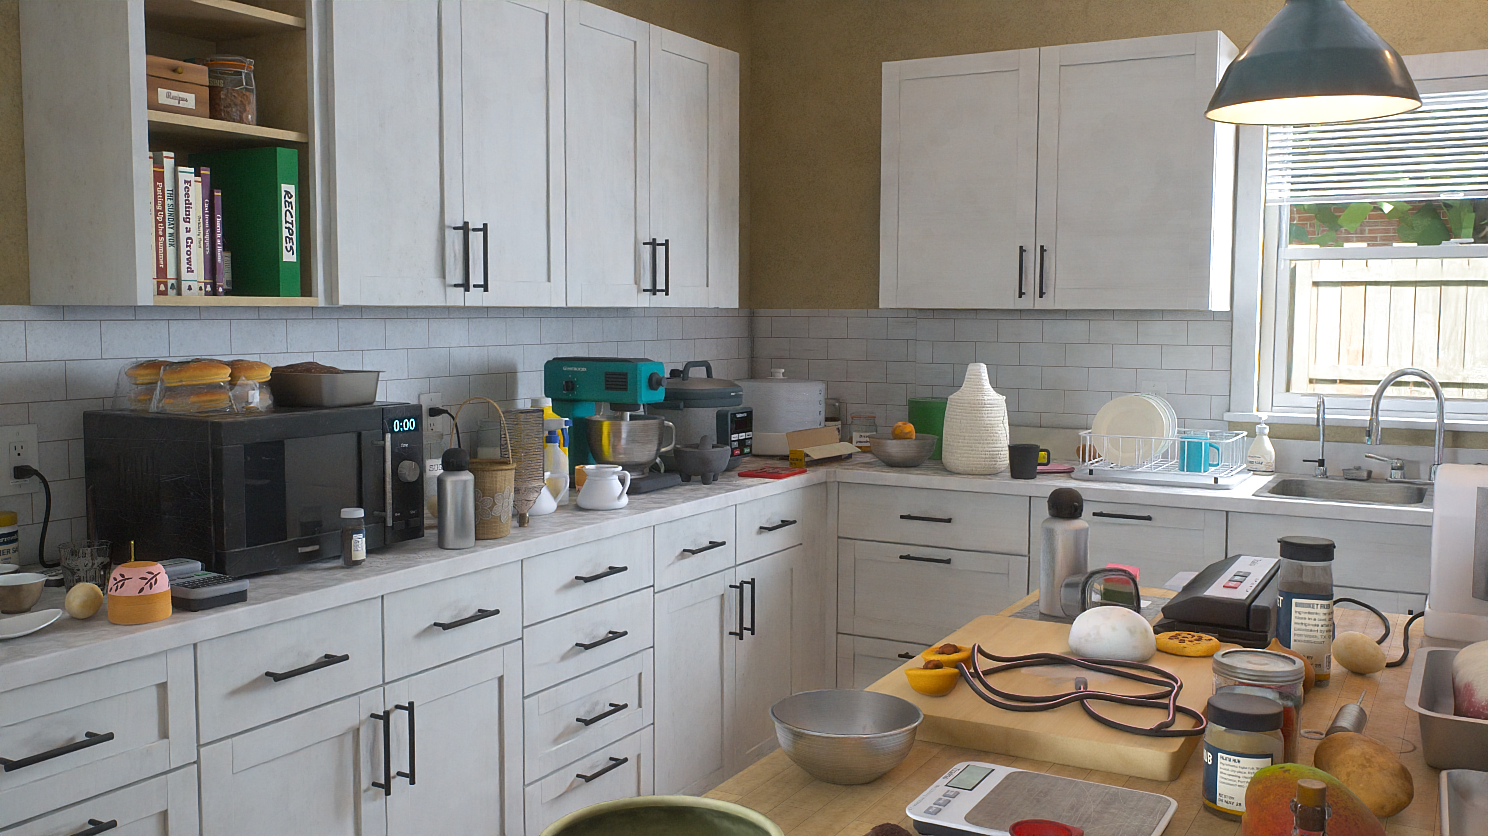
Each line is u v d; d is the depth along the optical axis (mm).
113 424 2388
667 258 3640
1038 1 4217
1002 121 3971
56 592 2219
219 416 2319
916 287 4143
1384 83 1591
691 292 3834
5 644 1877
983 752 1436
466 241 2925
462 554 2576
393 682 2442
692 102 3809
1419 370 3600
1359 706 1509
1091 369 4208
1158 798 1243
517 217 3148
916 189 4122
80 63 2319
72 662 1856
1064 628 1865
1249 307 3950
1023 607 2137
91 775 1908
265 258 2593
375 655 2392
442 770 2573
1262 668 1331
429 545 2672
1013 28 4263
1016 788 1268
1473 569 1878
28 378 2436
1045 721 1443
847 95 4567
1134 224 3799
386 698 2421
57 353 2483
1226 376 4006
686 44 3753
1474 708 1398
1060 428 4263
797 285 4713
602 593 3006
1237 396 3984
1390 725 1535
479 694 2660
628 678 3128
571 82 3295
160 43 2644
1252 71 1651
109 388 2580
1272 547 3390
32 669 1805
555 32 3231
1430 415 3790
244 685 2139
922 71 4078
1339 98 1795
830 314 4655
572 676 2919
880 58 4498
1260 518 3400
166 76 2384
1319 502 3324
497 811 2725
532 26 3166
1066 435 4245
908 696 1534
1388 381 3580
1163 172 3749
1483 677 1404
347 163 2664
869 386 4599
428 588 2505
